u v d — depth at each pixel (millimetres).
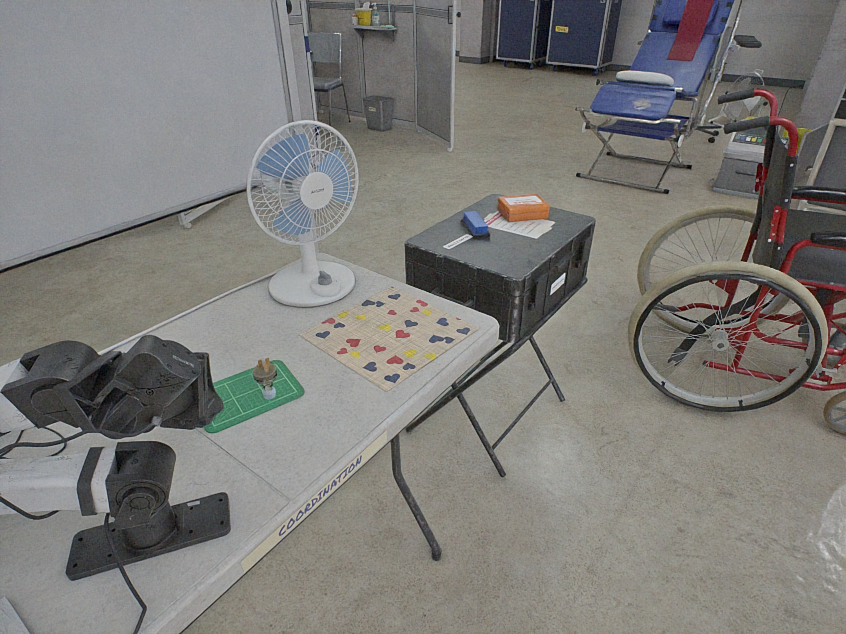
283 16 1505
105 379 587
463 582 1443
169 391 589
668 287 1820
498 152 4832
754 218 2055
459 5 9707
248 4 1422
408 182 4160
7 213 1146
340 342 1113
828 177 2299
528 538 1554
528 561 1494
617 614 1371
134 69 1252
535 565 1484
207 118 1433
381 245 3210
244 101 1504
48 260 3056
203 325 1171
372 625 1350
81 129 1205
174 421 708
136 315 2566
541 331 2441
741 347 1874
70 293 2743
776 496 1676
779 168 1676
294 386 994
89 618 643
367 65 5483
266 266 2987
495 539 1551
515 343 1440
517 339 1433
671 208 3687
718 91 7159
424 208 3705
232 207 3731
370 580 1449
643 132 3932
